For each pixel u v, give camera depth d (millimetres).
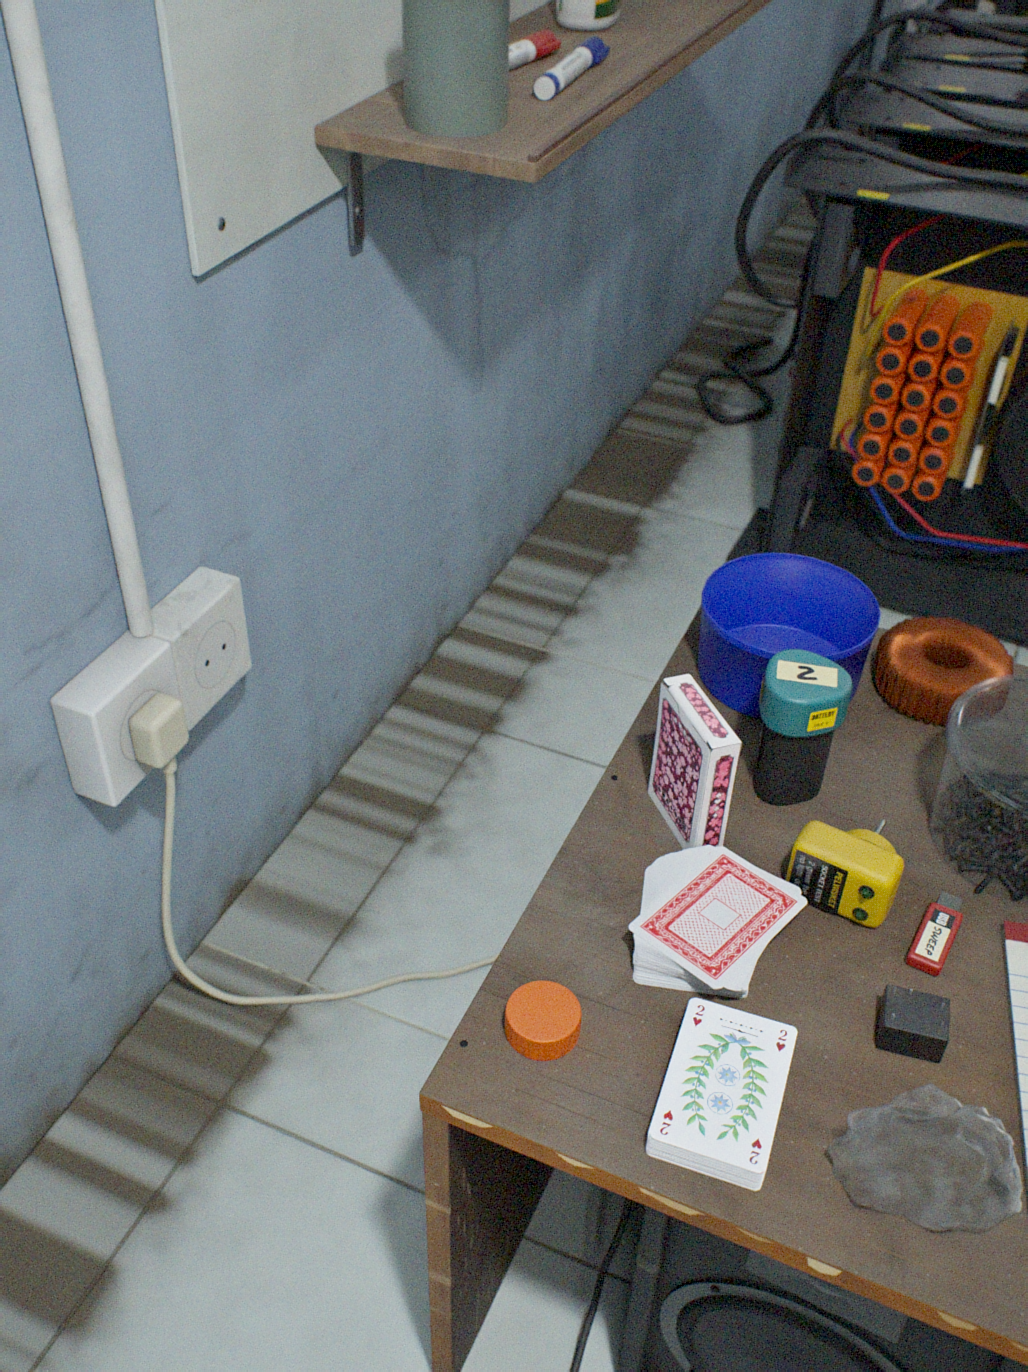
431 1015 1119
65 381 807
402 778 1342
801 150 1343
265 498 1064
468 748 1379
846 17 2589
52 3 713
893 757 876
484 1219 826
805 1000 722
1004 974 739
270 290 986
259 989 1136
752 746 881
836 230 1347
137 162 811
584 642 1524
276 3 883
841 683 789
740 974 708
